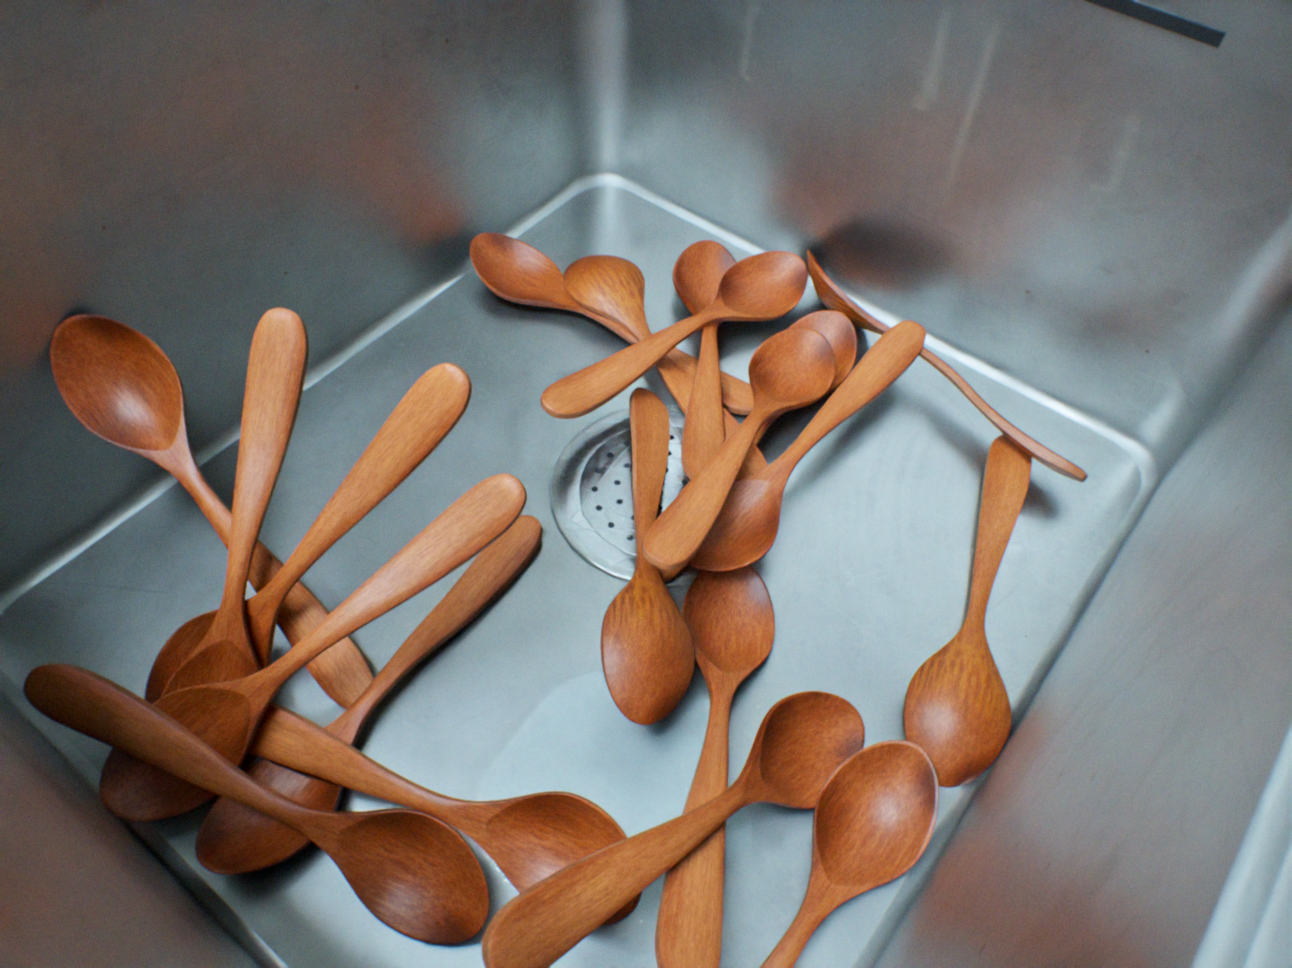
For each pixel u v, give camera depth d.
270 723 0.396
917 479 0.509
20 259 0.379
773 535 0.462
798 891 0.384
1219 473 0.306
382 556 0.471
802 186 0.562
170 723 0.380
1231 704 0.137
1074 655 0.379
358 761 0.382
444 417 0.383
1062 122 0.447
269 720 0.396
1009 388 0.550
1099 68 0.423
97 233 0.399
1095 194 0.458
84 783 0.392
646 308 0.580
